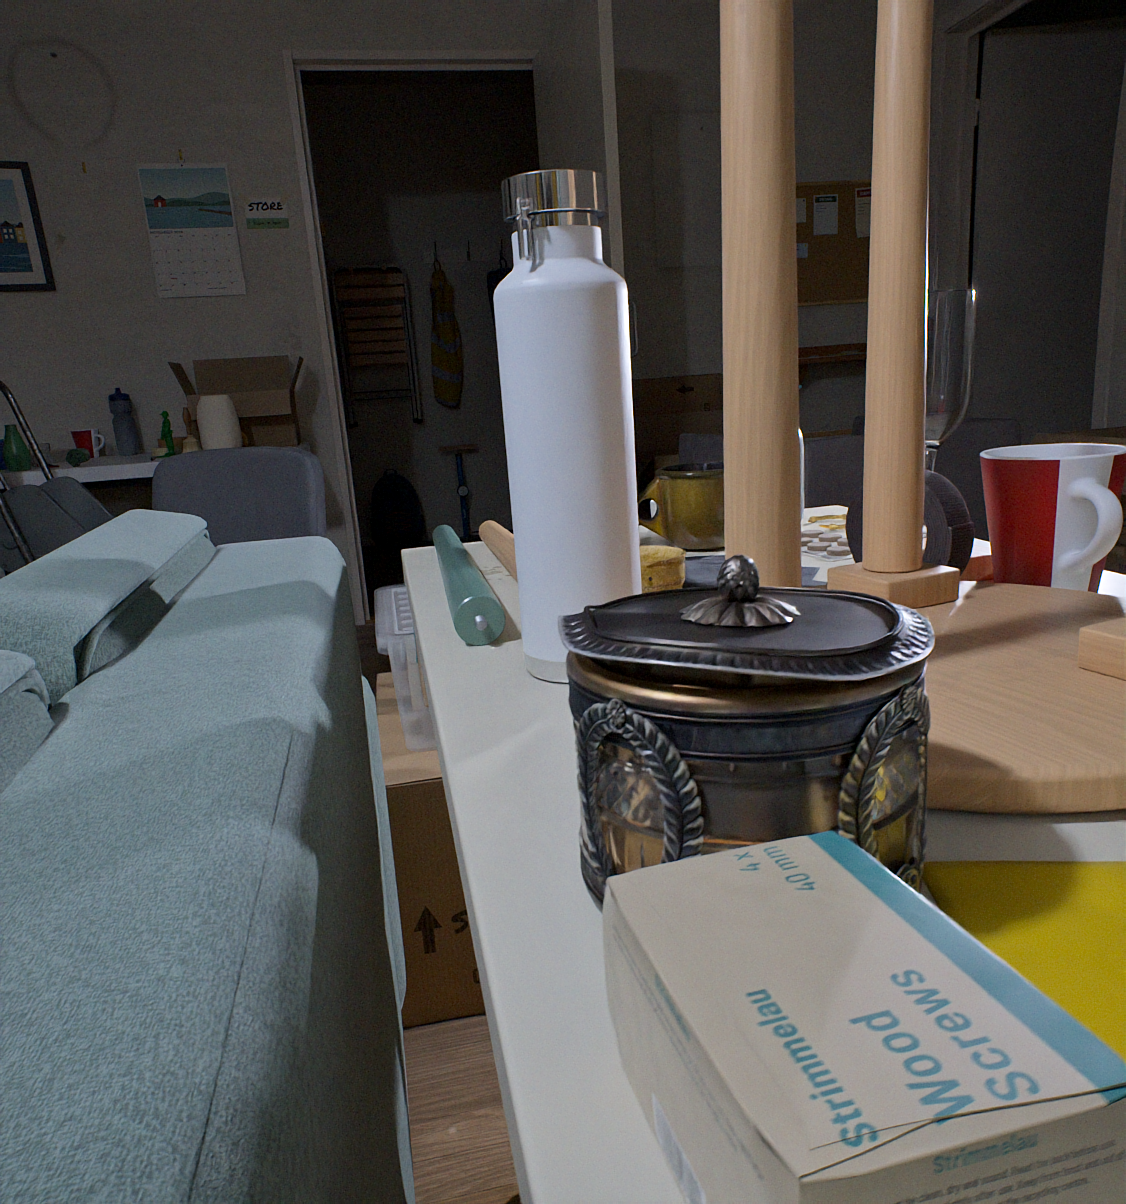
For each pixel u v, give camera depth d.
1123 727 0.386
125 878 0.313
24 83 3.283
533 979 0.287
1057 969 0.274
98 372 3.508
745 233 0.405
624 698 0.279
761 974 0.201
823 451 2.418
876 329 0.561
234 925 0.294
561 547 0.531
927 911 0.220
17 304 3.411
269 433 3.376
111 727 0.459
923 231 0.545
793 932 0.215
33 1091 0.221
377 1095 0.626
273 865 0.344
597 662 0.301
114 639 0.594
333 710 0.562
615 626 0.307
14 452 2.973
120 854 0.330
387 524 5.581
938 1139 0.159
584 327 0.504
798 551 0.441
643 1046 0.222
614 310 0.513
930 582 0.580
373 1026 0.639
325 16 3.412
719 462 0.959
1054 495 0.627
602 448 0.522
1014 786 0.356
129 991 0.254
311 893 0.359
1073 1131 0.163
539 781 0.424
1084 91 3.773
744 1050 0.180
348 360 5.467
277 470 2.155
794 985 0.197
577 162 3.149
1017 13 3.914
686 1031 0.191
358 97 5.297
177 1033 0.240
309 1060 0.296
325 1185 0.296
